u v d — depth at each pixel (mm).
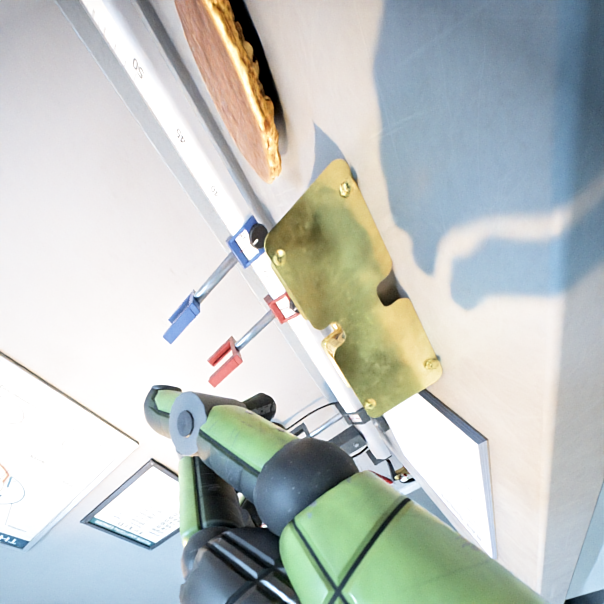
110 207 492
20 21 363
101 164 456
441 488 369
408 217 108
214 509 68
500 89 58
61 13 362
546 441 118
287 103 135
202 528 65
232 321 646
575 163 57
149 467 915
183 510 72
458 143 73
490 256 85
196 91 266
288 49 110
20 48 376
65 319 603
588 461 131
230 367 415
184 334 653
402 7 65
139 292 585
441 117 73
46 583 1394
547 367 93
